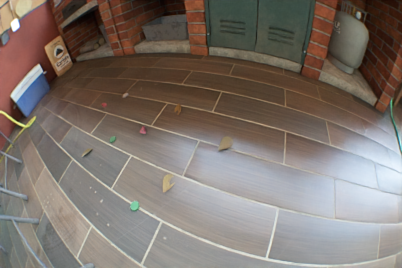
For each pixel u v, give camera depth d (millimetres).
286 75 734
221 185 424
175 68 848
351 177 359
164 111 631
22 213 345
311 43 578
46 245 290
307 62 660
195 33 824
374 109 534
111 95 767
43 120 772
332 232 280
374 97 516
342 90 645
